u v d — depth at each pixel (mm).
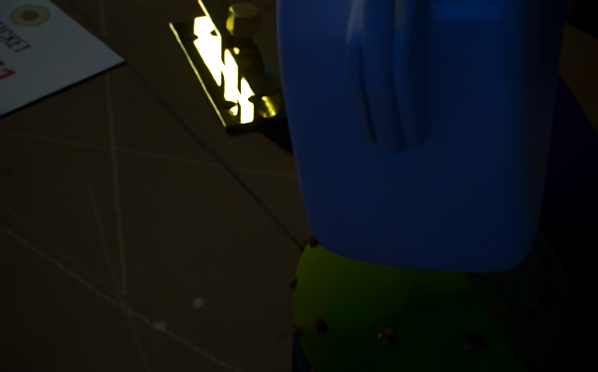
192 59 496
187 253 436
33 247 436
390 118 231
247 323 417
